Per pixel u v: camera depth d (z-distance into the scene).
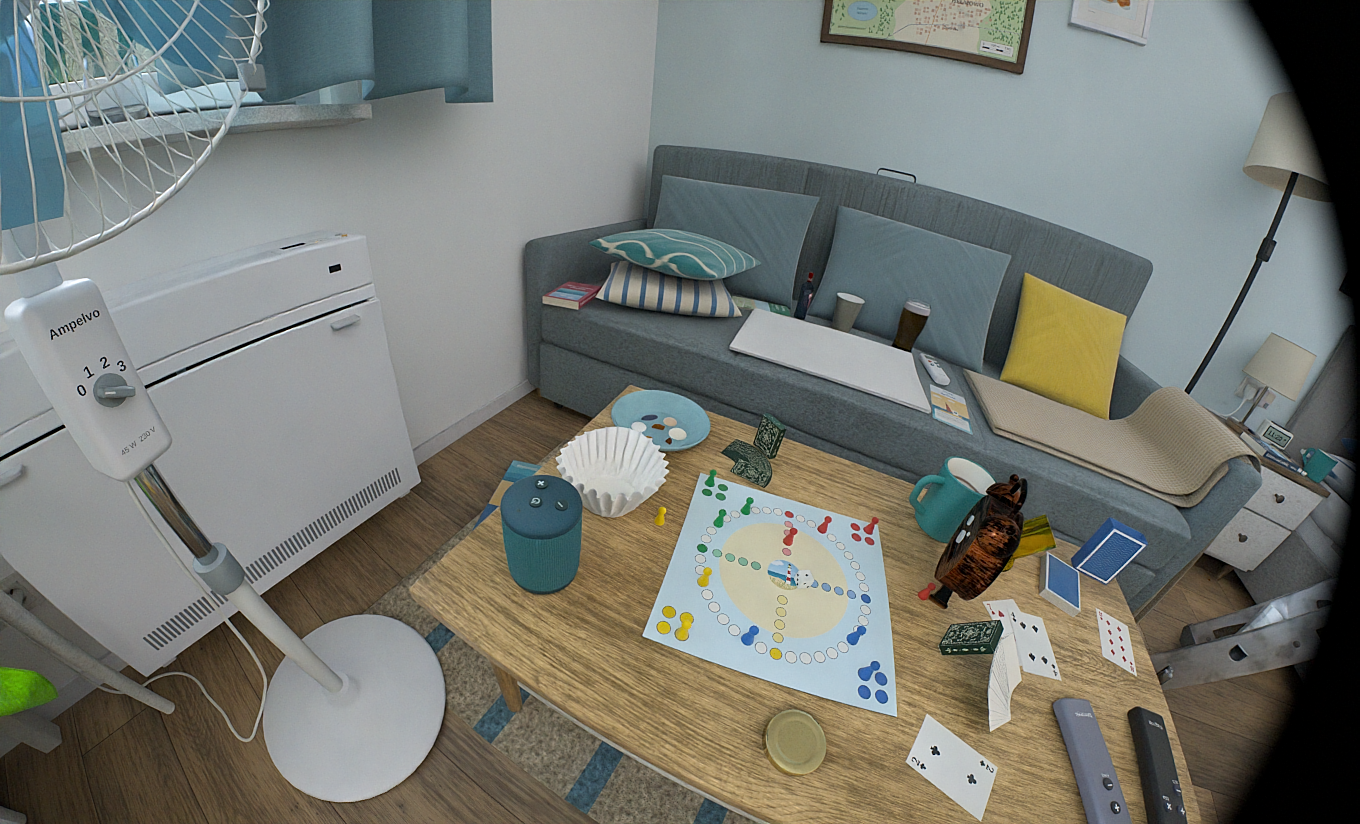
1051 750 0.197
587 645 0.346
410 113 0.772
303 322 0.657
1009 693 0.242
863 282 1.121
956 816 0.182
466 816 0.472
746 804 0.225
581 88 1.183
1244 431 0.509
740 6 1.172
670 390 1.114
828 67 1.127
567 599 0.387
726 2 1.189
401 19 0.520
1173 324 0.709
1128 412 0.704
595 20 1.095
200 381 0.465
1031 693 0.247
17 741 0.319
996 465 0.666
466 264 1.090
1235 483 0.327
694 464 0.569
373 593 0.810
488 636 0.348
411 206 0.877
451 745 0.567
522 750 0.568
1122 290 0.723
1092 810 0.135
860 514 0.482
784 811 0.216
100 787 0.341
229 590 0.353
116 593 0.400
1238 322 0.531
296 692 0.573
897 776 0.222
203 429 0.485
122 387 0.215
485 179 1.028
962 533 0.350
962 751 0.224
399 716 0.572
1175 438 0.503
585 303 1.207
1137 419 0.643
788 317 1.167
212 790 0.414
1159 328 0.749
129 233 0.435
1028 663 0.273
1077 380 0.784
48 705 0.386
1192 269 0.611
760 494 0.515
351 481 0.759
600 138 1.371
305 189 0.661
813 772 0.238
